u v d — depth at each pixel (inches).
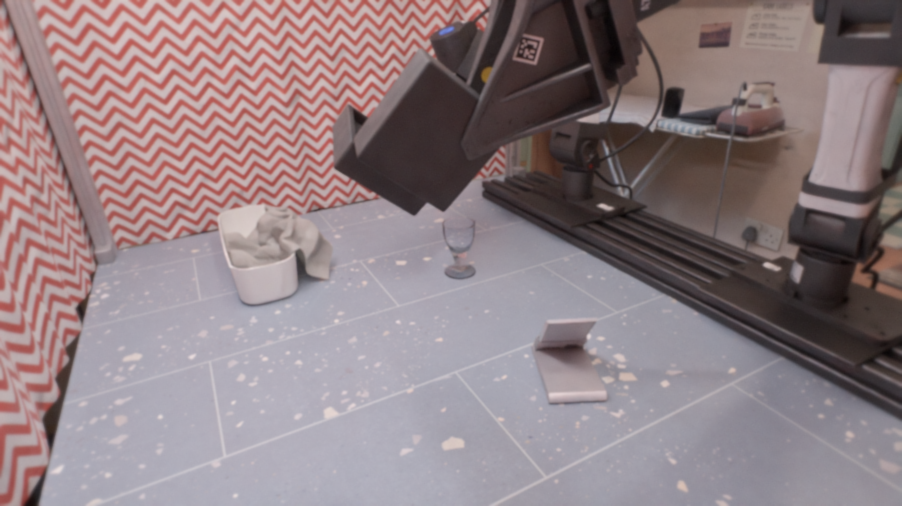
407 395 23.13
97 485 19.18
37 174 29.03
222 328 28.69
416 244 38.24
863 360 21.51
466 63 29.42
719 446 19.86
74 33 33.50
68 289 30.86
